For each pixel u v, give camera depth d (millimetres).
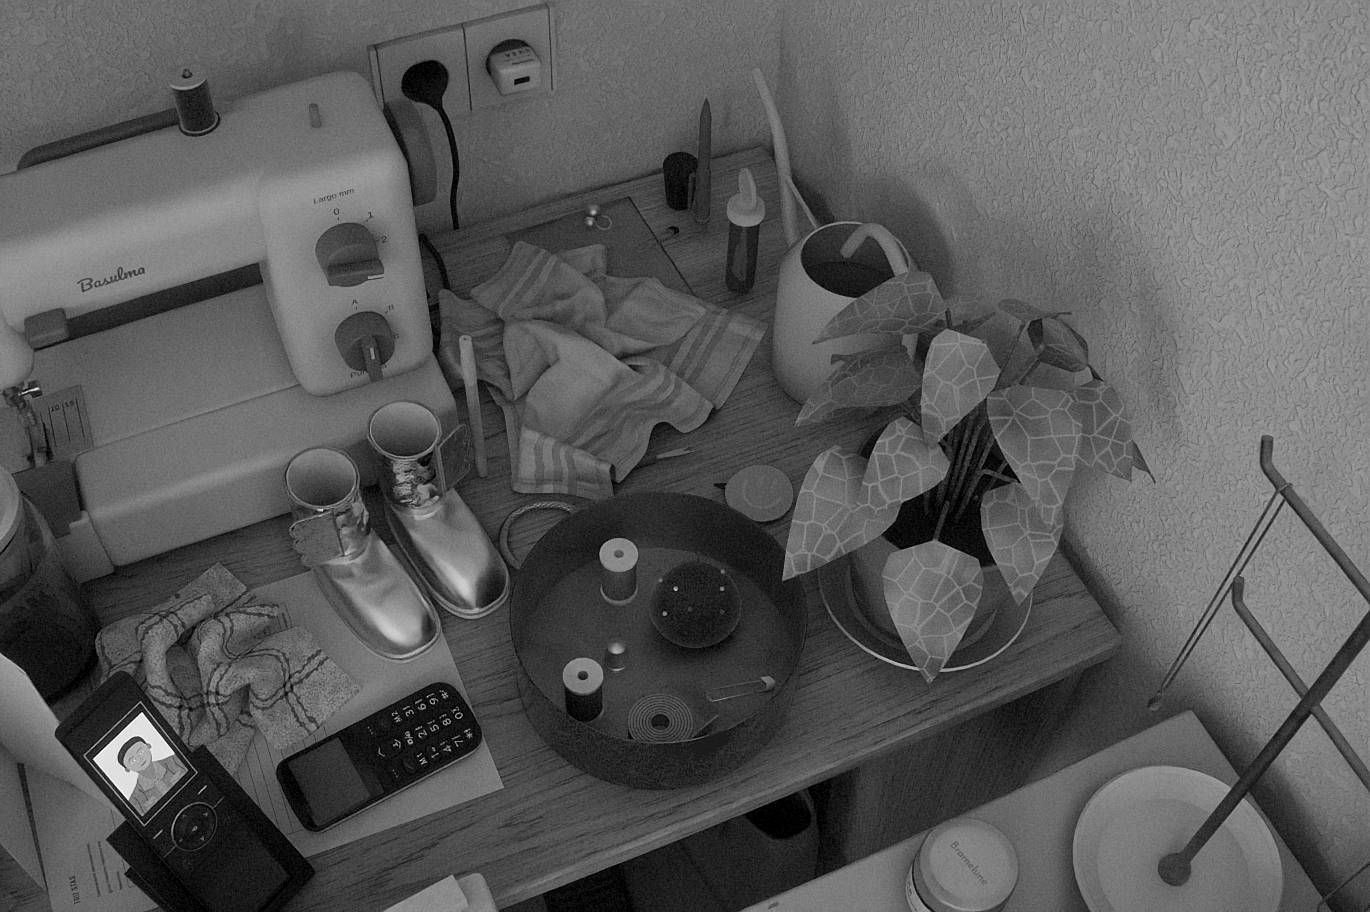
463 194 1218
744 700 932
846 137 1180
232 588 974
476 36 1090
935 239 1094
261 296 1054
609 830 876
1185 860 812
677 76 1219
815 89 1205
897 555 815
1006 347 1045
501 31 1096
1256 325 775
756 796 894
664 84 1220
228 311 1044
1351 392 719
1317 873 864
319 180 852
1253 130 727
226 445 964
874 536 816
